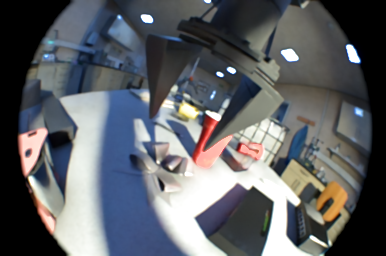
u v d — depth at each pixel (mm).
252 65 56
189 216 115
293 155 1734
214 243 81
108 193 88
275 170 2177
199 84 6588
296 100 2075
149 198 115
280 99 60
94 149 128
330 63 563
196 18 52
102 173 105
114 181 108
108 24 1321
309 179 922
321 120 1256
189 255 62
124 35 2136
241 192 204
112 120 235
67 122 95
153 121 349
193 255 63
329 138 1002
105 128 191
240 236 80
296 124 1970
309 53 871
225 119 99
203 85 6638
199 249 72
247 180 263
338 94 775
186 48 93
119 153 158
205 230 100
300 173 1129
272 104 64
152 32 2986
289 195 249
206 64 5095
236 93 115
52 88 591
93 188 78
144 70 5864
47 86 447
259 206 140
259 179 294
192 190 164
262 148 429
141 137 240
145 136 253
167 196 132
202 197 157
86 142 126
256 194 173
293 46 1063
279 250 62
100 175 100
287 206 186
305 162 1234
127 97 494
